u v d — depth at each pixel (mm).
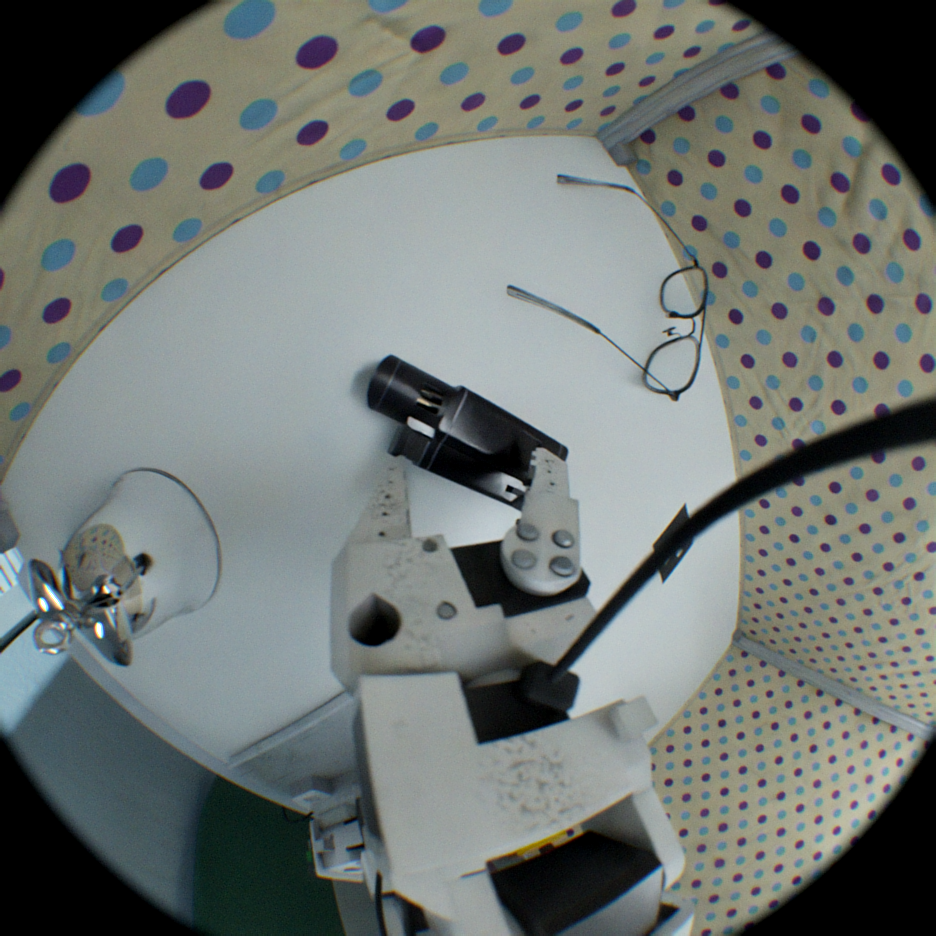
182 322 110
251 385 131
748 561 364
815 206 86
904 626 107
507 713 53
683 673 372
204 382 121
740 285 194
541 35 53
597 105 126
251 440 135
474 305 168
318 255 132
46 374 65
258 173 87
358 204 133
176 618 125
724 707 367
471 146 147
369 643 77
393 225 142
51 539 82
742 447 294
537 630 69
